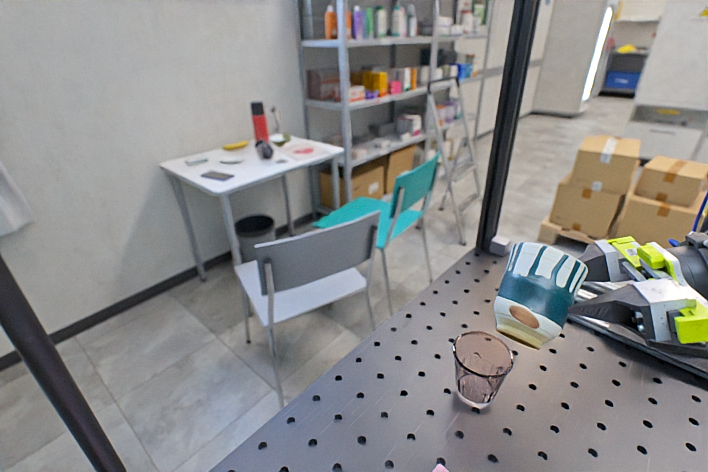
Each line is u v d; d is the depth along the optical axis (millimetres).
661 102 3528
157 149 1826
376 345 693
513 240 2546
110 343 1742
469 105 4335
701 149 3469
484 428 538
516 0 708
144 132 1757
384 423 546
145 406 1449
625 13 7332
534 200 3130
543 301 365
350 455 506
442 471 486
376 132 2915
